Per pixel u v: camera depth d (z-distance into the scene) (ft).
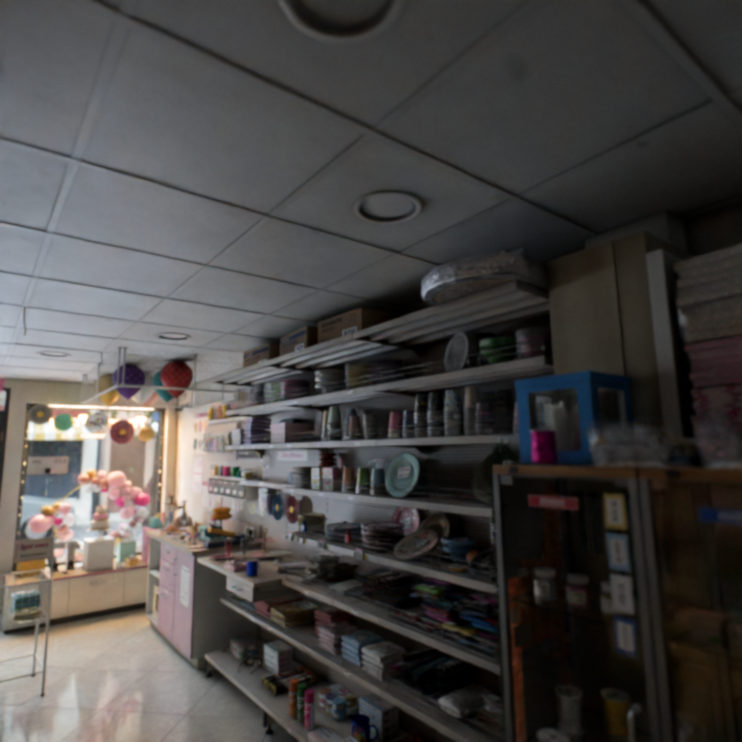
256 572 10.932
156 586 16.268
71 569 17.850
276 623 11.022
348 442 9.125
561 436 5.119
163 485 20.862
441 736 8.351
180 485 20.474
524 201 5.613
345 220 6.030
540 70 3.683
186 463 20.112
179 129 4.293
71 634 15.742
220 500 17.014
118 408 20.362
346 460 11.107
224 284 8.276
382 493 8.621
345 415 9.764
